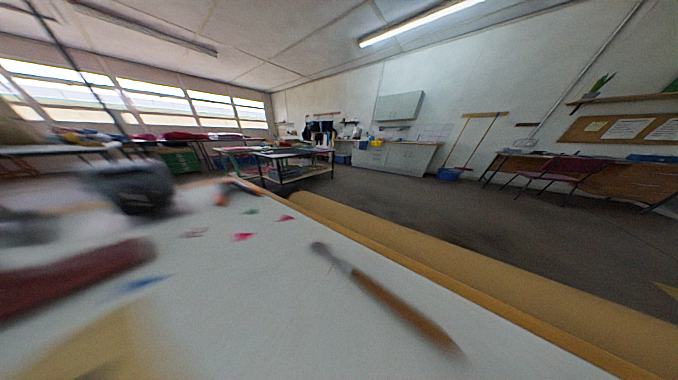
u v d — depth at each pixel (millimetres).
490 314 120
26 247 183
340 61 3017
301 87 4465
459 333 108
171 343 101
